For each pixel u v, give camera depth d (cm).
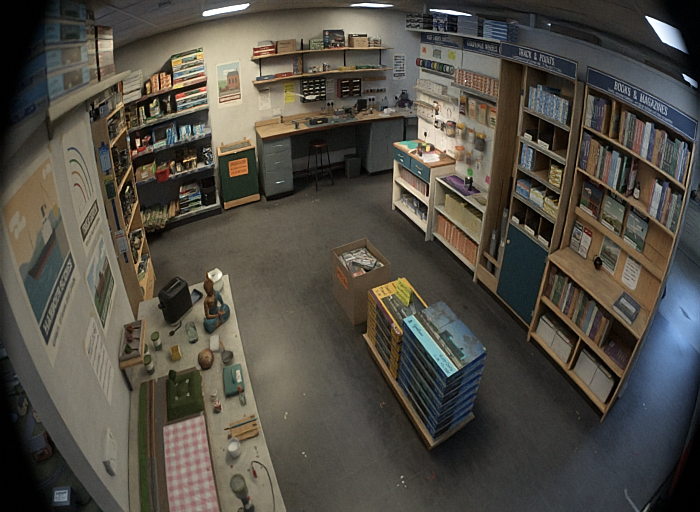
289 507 190.6
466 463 212.3
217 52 455.5
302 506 191.9
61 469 98.5
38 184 76.6
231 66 475.1
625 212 209.7
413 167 431.3
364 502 195.3
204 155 472.5
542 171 272.7
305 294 357.7
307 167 605.2
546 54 221.3
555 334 267.9
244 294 356.0
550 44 245.9
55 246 89.2
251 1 308.1
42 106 48.5
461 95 376.0
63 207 99.6
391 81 614.6
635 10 92.8
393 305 262.9
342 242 436.0
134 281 285.0
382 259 327.5
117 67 379.4
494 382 265.5
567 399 241.0
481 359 203.6
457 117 391.3
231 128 514.3
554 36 238.9
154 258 408.1
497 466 206.9
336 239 441.6
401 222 476.4
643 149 169.6
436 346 207.7
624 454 185.7
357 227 465.2
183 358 173.6
